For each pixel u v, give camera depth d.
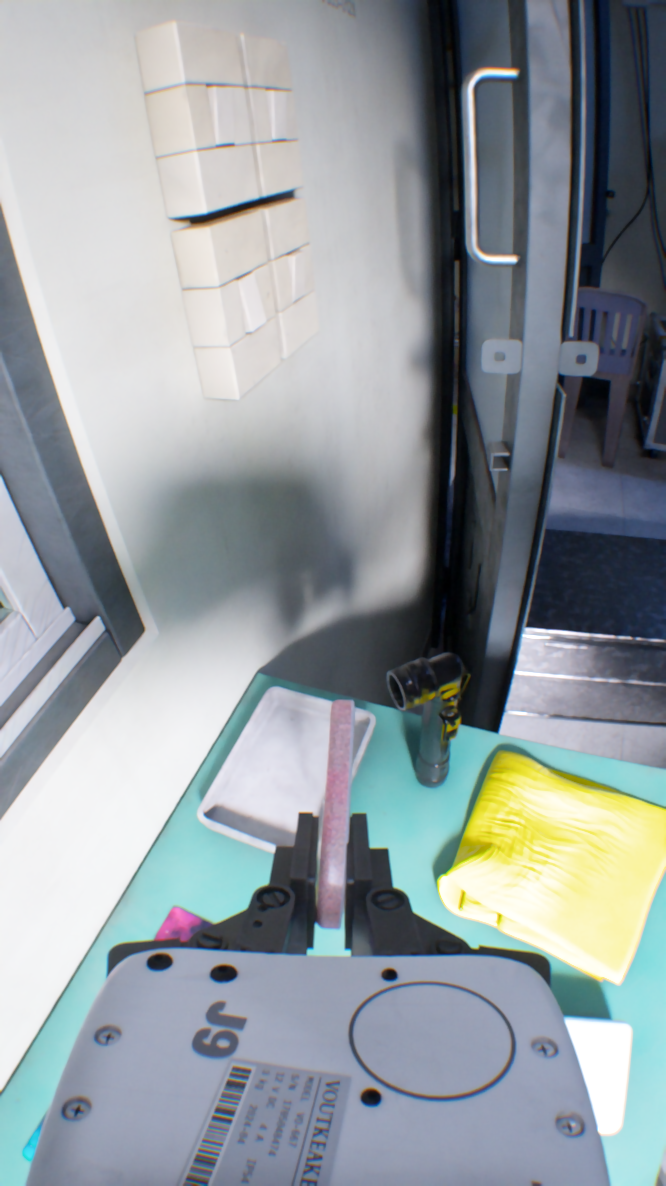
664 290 2.410
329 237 0.538
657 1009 0.282
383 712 0.511
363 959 0.111
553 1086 0.071
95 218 0.266
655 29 1.614
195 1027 0.089
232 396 0.388
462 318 1.046
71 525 0.319
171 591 0.411
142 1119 0.067
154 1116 0.068
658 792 0.407
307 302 0.455
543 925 0.340
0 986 0.286
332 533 0.708
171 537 0.398
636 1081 0.249
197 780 0.477
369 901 0.141
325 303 0.561
